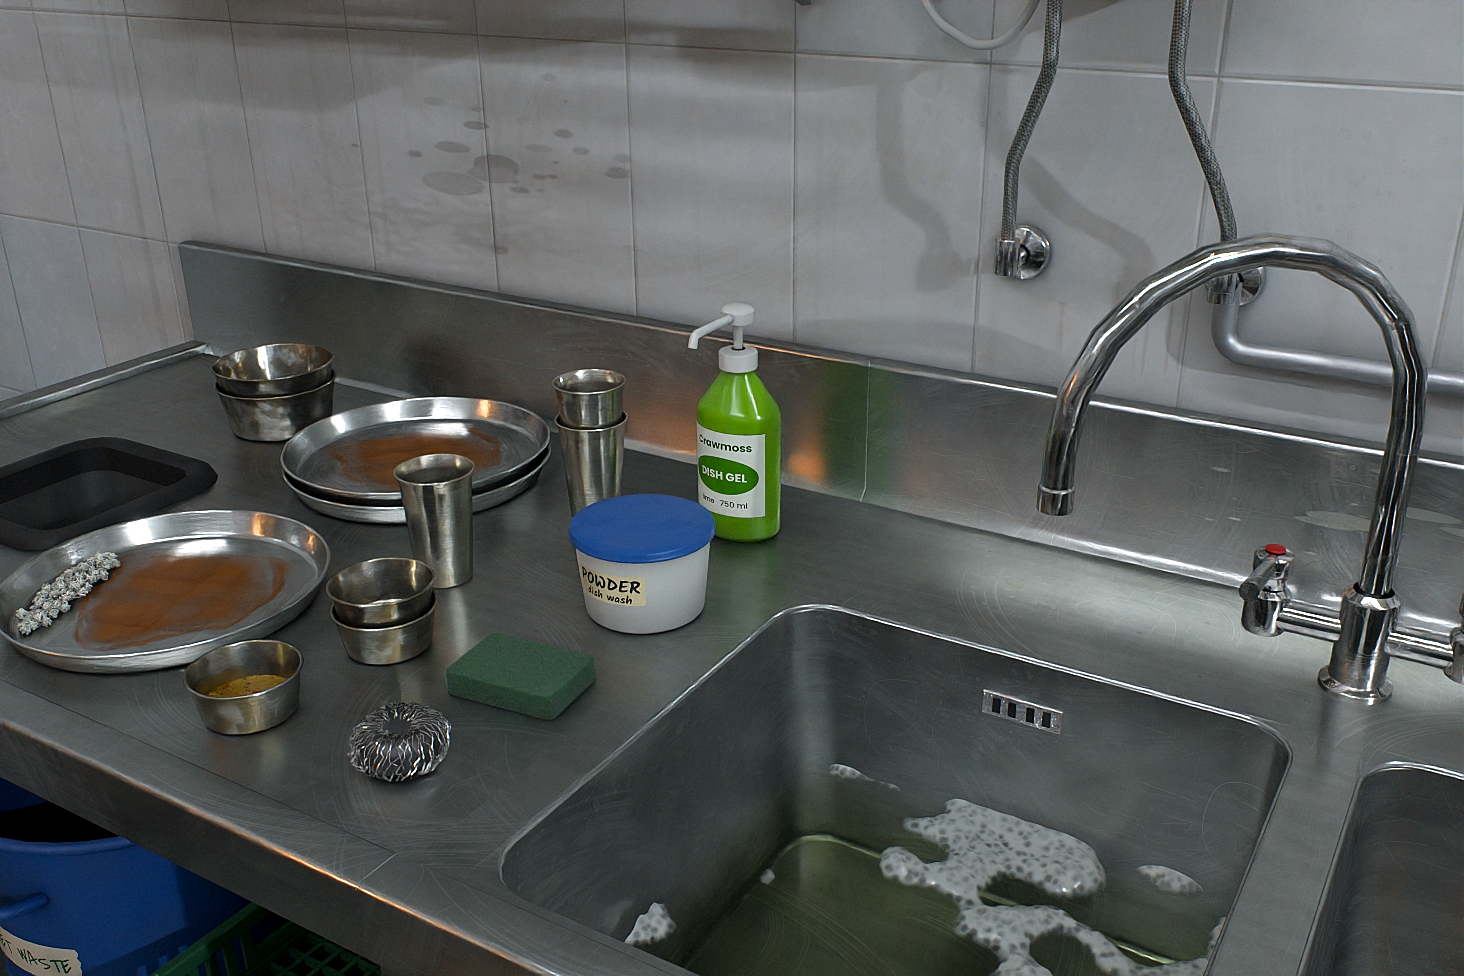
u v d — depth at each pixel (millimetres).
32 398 1700
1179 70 1042
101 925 1468
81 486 1569
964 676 1171
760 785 1232
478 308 1620
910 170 1300
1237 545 1241
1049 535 1331
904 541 1337
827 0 1283
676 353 1492
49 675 1121
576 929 842
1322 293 1148
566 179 1514
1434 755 1002
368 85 1616
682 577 1158
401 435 1566
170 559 1311
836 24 1287
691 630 1180
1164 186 1184
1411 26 1047
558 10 1441
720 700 1139
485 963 815
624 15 1402
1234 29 1111
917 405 1360
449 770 995
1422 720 1044
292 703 1055
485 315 1618
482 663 1090
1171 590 1240
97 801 999
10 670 1129
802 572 1279
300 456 1497
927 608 1213
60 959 1491
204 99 1770
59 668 1123
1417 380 973
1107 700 1107
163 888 1472
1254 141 1134
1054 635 1167
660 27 1385
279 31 1659
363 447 1532
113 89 1856
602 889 1030
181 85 1783
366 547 1335
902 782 1243
